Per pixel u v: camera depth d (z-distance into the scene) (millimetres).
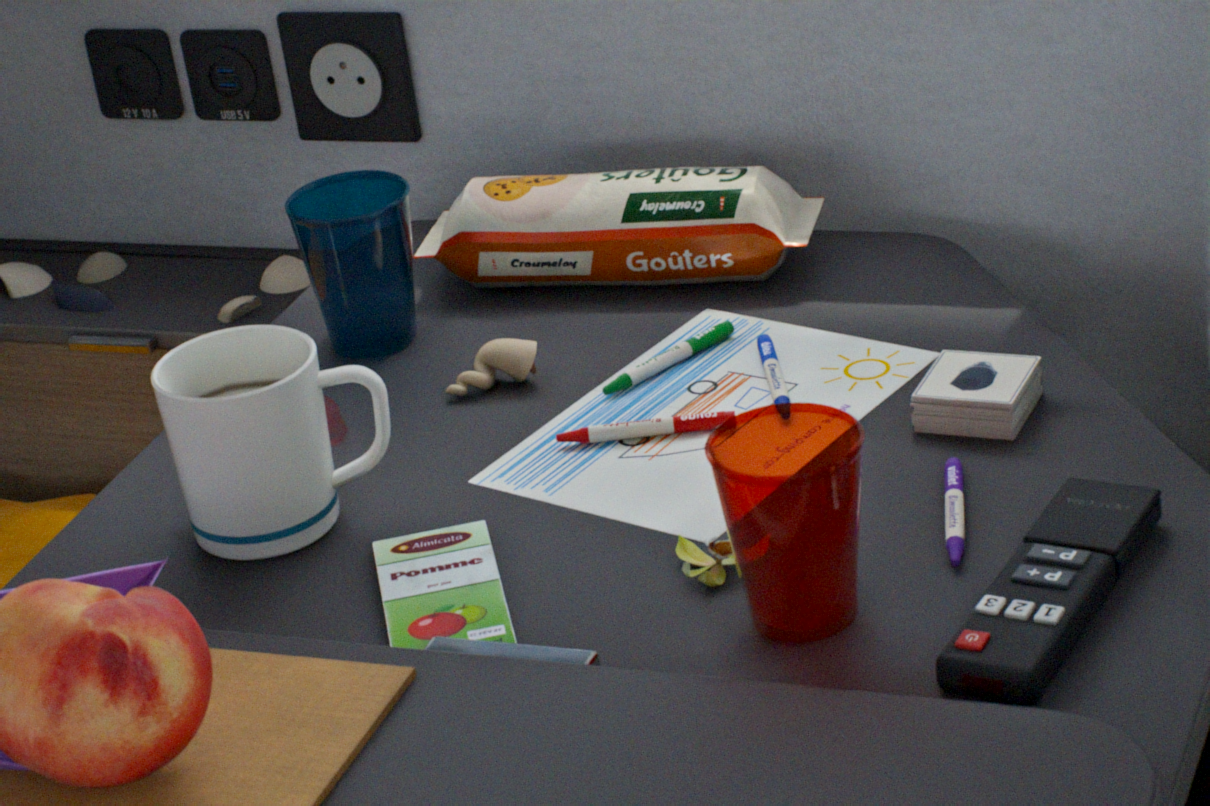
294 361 1371
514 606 1279
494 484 1387
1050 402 1384
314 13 1728
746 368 1462
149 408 1773
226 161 1811
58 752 1109
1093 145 1586
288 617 1299
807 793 1085
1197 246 1592
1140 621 1198
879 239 1585
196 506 1348
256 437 1318
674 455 1387
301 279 1764
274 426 1319
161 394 1323
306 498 1345
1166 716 1133
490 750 1142
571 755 1130
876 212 1656
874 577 1259
